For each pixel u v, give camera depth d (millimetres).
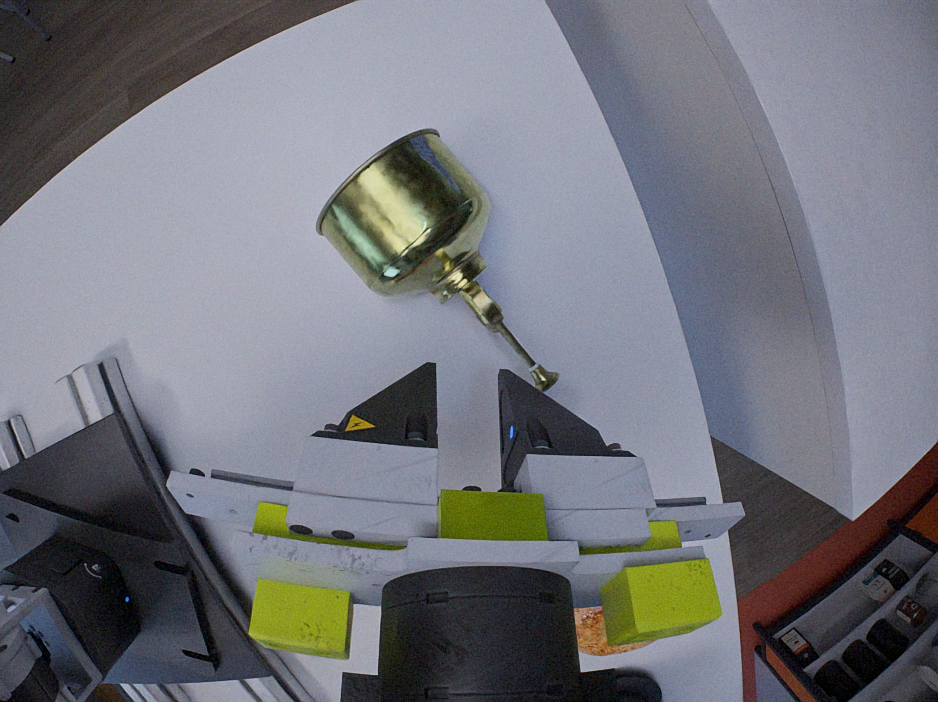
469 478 309
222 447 299
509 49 280
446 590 105
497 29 278
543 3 277
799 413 417
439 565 108
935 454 1382
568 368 304
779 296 392
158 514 254
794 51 297
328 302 292
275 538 112
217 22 1076
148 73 1079
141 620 253
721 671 348
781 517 1336
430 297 295
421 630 99
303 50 273
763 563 1354
